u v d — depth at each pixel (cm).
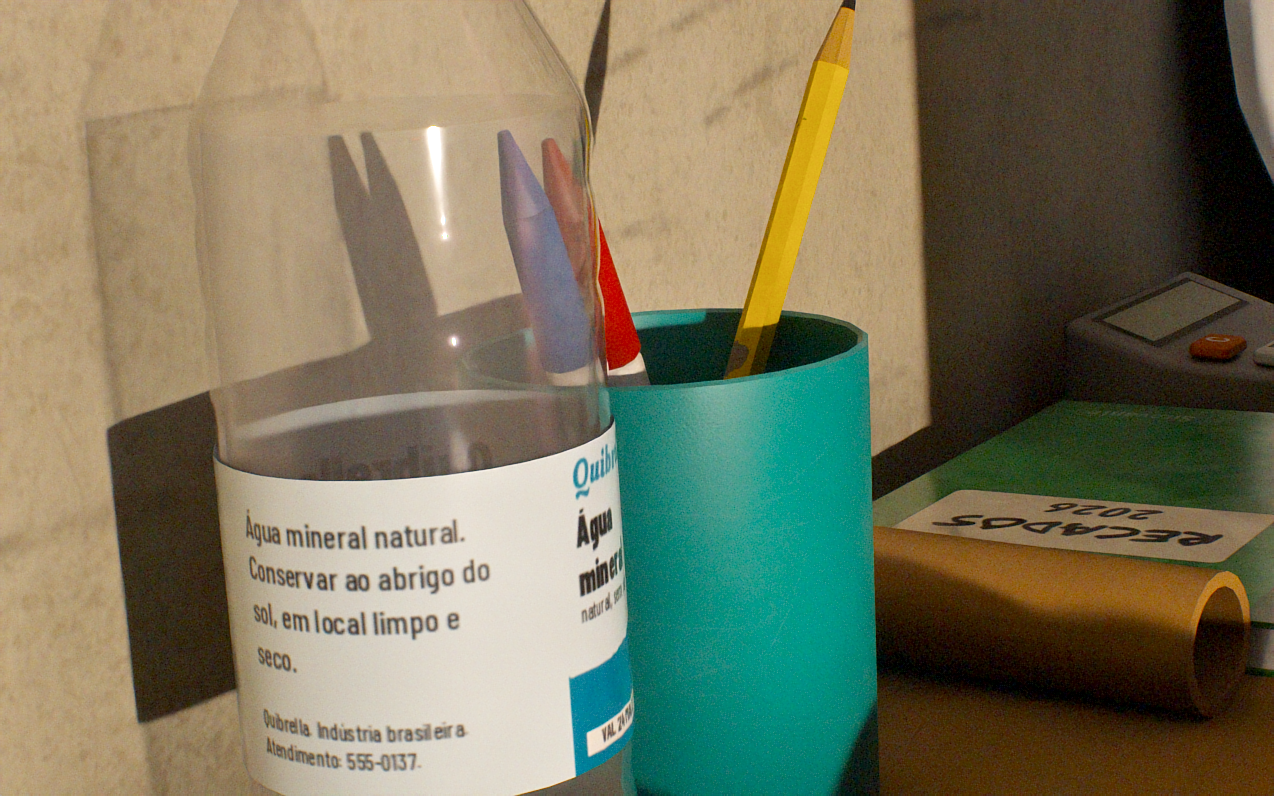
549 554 39.6
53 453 43.6
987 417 84.7
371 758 39.5
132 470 45.4
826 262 72.4
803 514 45.9
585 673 40.5
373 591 38.9
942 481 71.3
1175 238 103.7
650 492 45.0
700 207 65.2
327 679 39.4
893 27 76.2
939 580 57.2
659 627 45.5
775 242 50.7
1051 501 68.4
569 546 39.9
